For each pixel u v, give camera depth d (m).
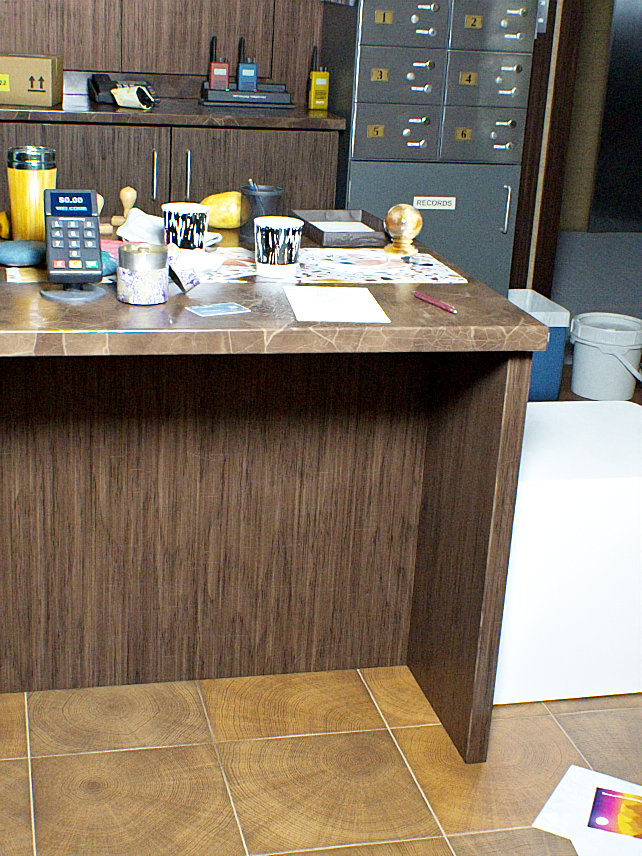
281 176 3.786
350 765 2.273
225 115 3.686
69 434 2.295
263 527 2.441
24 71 3.604
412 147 3.868
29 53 3.944
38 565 2.362
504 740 2.375
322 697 2.482
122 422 2.310
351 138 3.831
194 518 2.403
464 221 3.981
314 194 3.826
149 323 1.892
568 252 6.810
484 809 2.173
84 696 2.437
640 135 7.290
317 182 3.816
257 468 2.399
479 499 2.197
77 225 2.003
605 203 7.356
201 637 2.487
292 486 2.427
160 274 1.987
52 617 2.402
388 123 3.827
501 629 2.220
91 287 2.054
